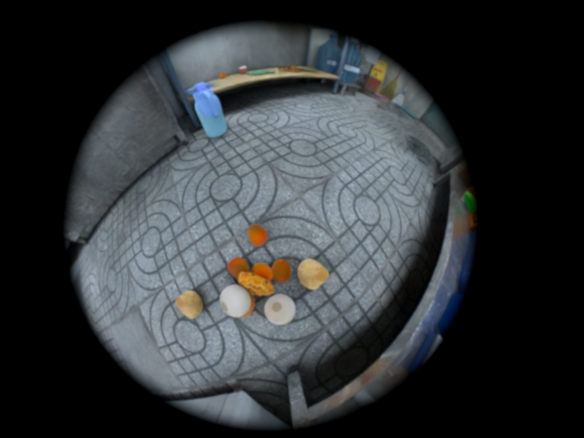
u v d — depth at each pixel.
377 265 0.333
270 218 0.398
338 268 0.340
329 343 0.264
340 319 0.288
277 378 0.229
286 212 0.403
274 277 0.302
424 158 0.541
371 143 0.538
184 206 0.425
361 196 0.417
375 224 0.379
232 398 0.145
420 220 0.375
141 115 0.272
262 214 0.403
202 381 0.213
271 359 0.256
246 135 0.549
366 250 0.352
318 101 0.725
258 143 0.521
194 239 0.382
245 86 0.804
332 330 0.279
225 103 0.747
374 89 1.024
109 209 0.460
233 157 0.495
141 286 0.324
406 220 0.379
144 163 0.479
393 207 0.400
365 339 0.254
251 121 0.600
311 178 0.445
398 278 0.310
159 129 0.381
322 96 0.782
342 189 0.428
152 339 0.255
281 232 0.382
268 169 0.464
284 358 0.256
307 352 0.259
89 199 0.289
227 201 0.423
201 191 0.443
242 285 0.287
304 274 0.295
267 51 0.538
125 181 0.453
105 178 0.319
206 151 0.524
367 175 0.453
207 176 0.467
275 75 0.532
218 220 0.401
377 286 0.310
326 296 0.315
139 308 0.293
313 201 0.413
